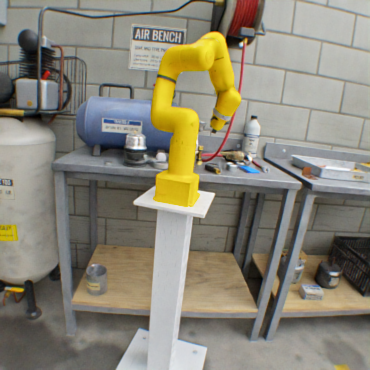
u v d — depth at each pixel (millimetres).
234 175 1041
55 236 1372
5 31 1325
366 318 1514
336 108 1555
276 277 1537
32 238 1226
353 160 1634
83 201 1642
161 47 1404
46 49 1121
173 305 946
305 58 1460
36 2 1292
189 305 1252
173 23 1373
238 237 1715
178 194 799
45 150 1191
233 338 1333
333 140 1613
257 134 1460
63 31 1349
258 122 1558
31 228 1211
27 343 1149
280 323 1458
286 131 1582
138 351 1190
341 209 1761
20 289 1183
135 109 1099
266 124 1563
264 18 1385
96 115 1078
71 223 1682
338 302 1336
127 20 1355
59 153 1546
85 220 1681
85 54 1394
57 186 1017
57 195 1028
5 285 1483
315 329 1419
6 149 1056
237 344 1296
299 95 1522
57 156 1550
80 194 1628
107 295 1256
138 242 1745
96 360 1124
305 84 1504
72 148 1543
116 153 1238
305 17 1390
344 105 1550
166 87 843
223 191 1673
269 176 1090
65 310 1195
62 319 1329
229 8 1076
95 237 1661
